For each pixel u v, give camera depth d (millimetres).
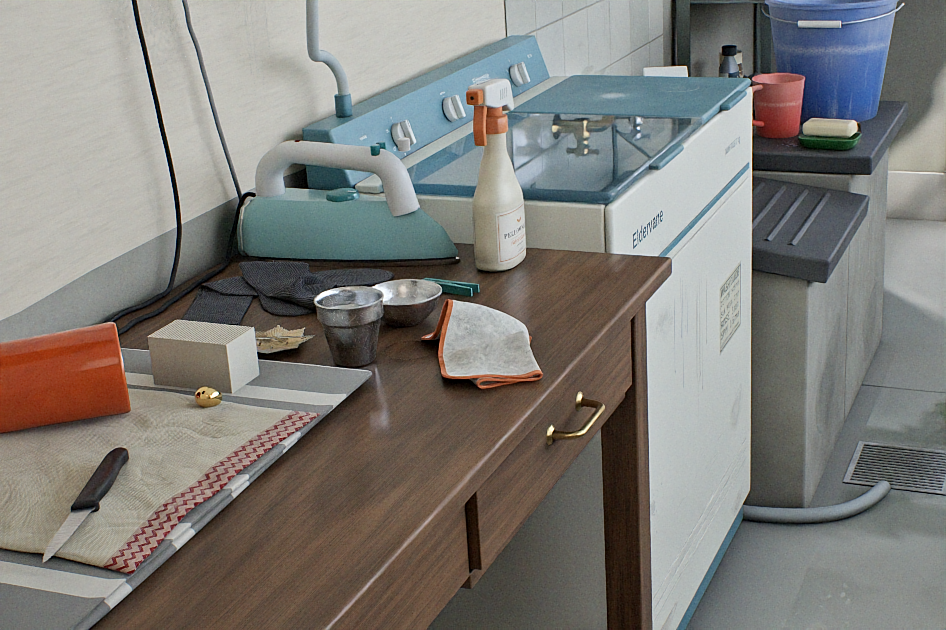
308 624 1020
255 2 1910
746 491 2732
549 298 1645
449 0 2463
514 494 1418
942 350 3564
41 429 1343
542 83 2583
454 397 1390
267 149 1966
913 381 3394
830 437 3026
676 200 2117
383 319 1577
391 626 1207
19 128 1515
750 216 2575
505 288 1688
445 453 1273
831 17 3159
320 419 1352
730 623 2466
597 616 2056
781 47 3273
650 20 3522
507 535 1409
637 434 1783
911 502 2835
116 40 1650
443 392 1403
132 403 1387
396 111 2134
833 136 3042
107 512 1172
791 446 2772
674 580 2270
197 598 1062
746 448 2682
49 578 1081
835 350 2994
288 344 1539
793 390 2733
